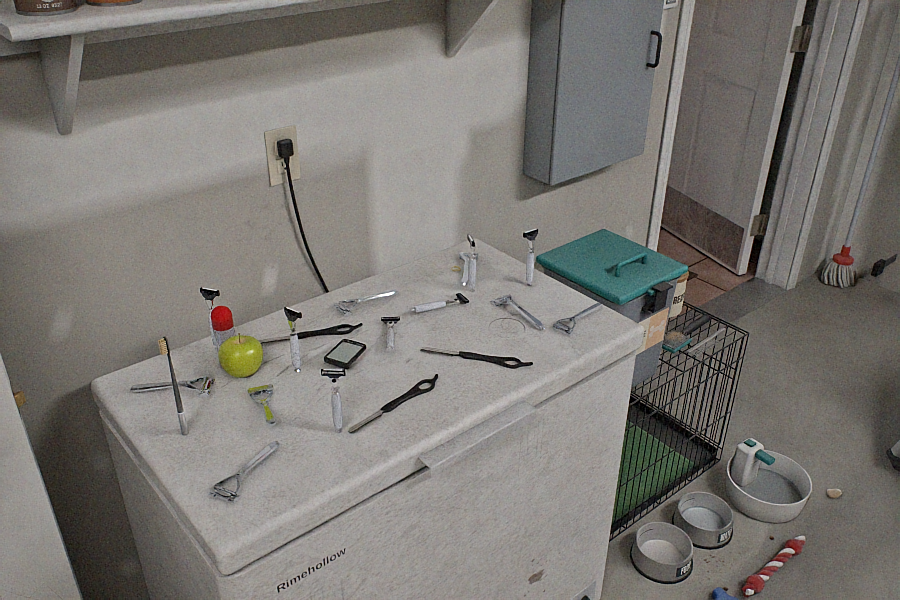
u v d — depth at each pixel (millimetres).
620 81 2049
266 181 1629
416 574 1479
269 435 1350
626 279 1910
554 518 1733
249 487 1246
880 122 3194
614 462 1809
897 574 2183
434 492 1413
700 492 2348
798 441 2642
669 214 3919
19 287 1400
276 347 1574
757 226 3464
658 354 2088
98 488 1665
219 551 1144
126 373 1497
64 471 1599
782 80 3138
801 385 2903
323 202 1739
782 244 3426
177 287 1595
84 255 1450
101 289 1496
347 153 1727
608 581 2152
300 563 1259
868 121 3335
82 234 1433
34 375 1481
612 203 2423
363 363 1530
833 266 3495
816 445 2626
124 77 1372
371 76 1689
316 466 1287
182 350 1563
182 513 1225
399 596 1471
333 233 1790
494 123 1974
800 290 3487
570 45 1882
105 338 1541
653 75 2125
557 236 2315
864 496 2431
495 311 1694
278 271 1736
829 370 2983
